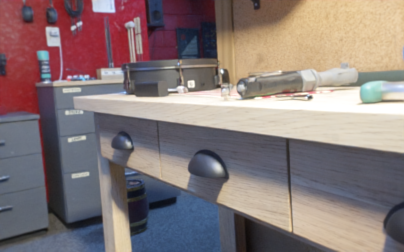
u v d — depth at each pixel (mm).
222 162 603
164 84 852
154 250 1909
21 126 2062
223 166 602
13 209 2071
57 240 2113
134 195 2083
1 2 2351
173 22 4853
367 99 421
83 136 2209
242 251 1368
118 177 1111
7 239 2114
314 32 1062
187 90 921
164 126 752
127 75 1023
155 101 724
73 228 2266
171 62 988
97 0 2637
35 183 2116
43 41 2478
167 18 4807
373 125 364
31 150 2095
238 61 1338
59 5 2516
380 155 387
